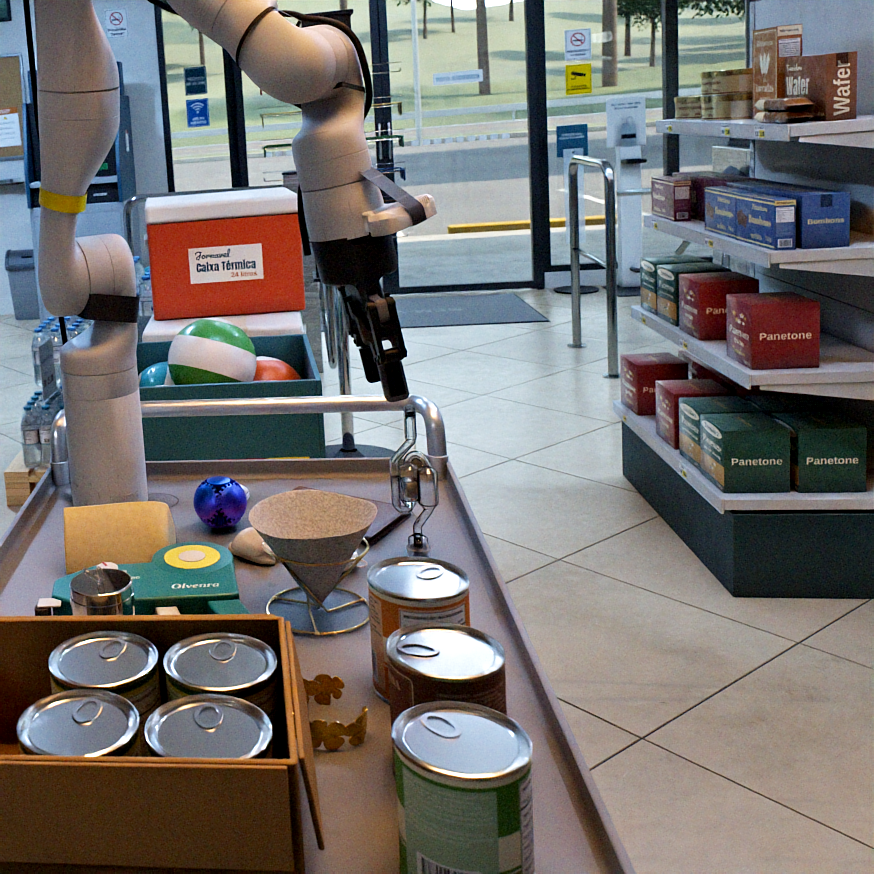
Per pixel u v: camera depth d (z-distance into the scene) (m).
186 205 2.857
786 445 2.550
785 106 2.451
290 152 6.923
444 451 1.242
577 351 5.089
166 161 7.158
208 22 1.010
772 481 2.569
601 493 3.317
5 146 7.342
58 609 0.947
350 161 0.966
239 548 1.066
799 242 2.464
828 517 2.517
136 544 1.052
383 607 0.783
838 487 2.539
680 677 2.269
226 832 0.570
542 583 2.753
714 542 2.691
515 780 0.564
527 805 0.573
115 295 1.197
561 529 3.075
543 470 3.559
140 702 0.681
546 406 4.262
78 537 1.070
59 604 0.935
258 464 1.307
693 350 2.853
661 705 2.174
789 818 1.816
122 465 1.220
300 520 0.980
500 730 0.603
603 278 6.669
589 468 3.539
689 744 2.041
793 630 2.417
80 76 1.111
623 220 6.436
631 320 5.637
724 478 2.589
